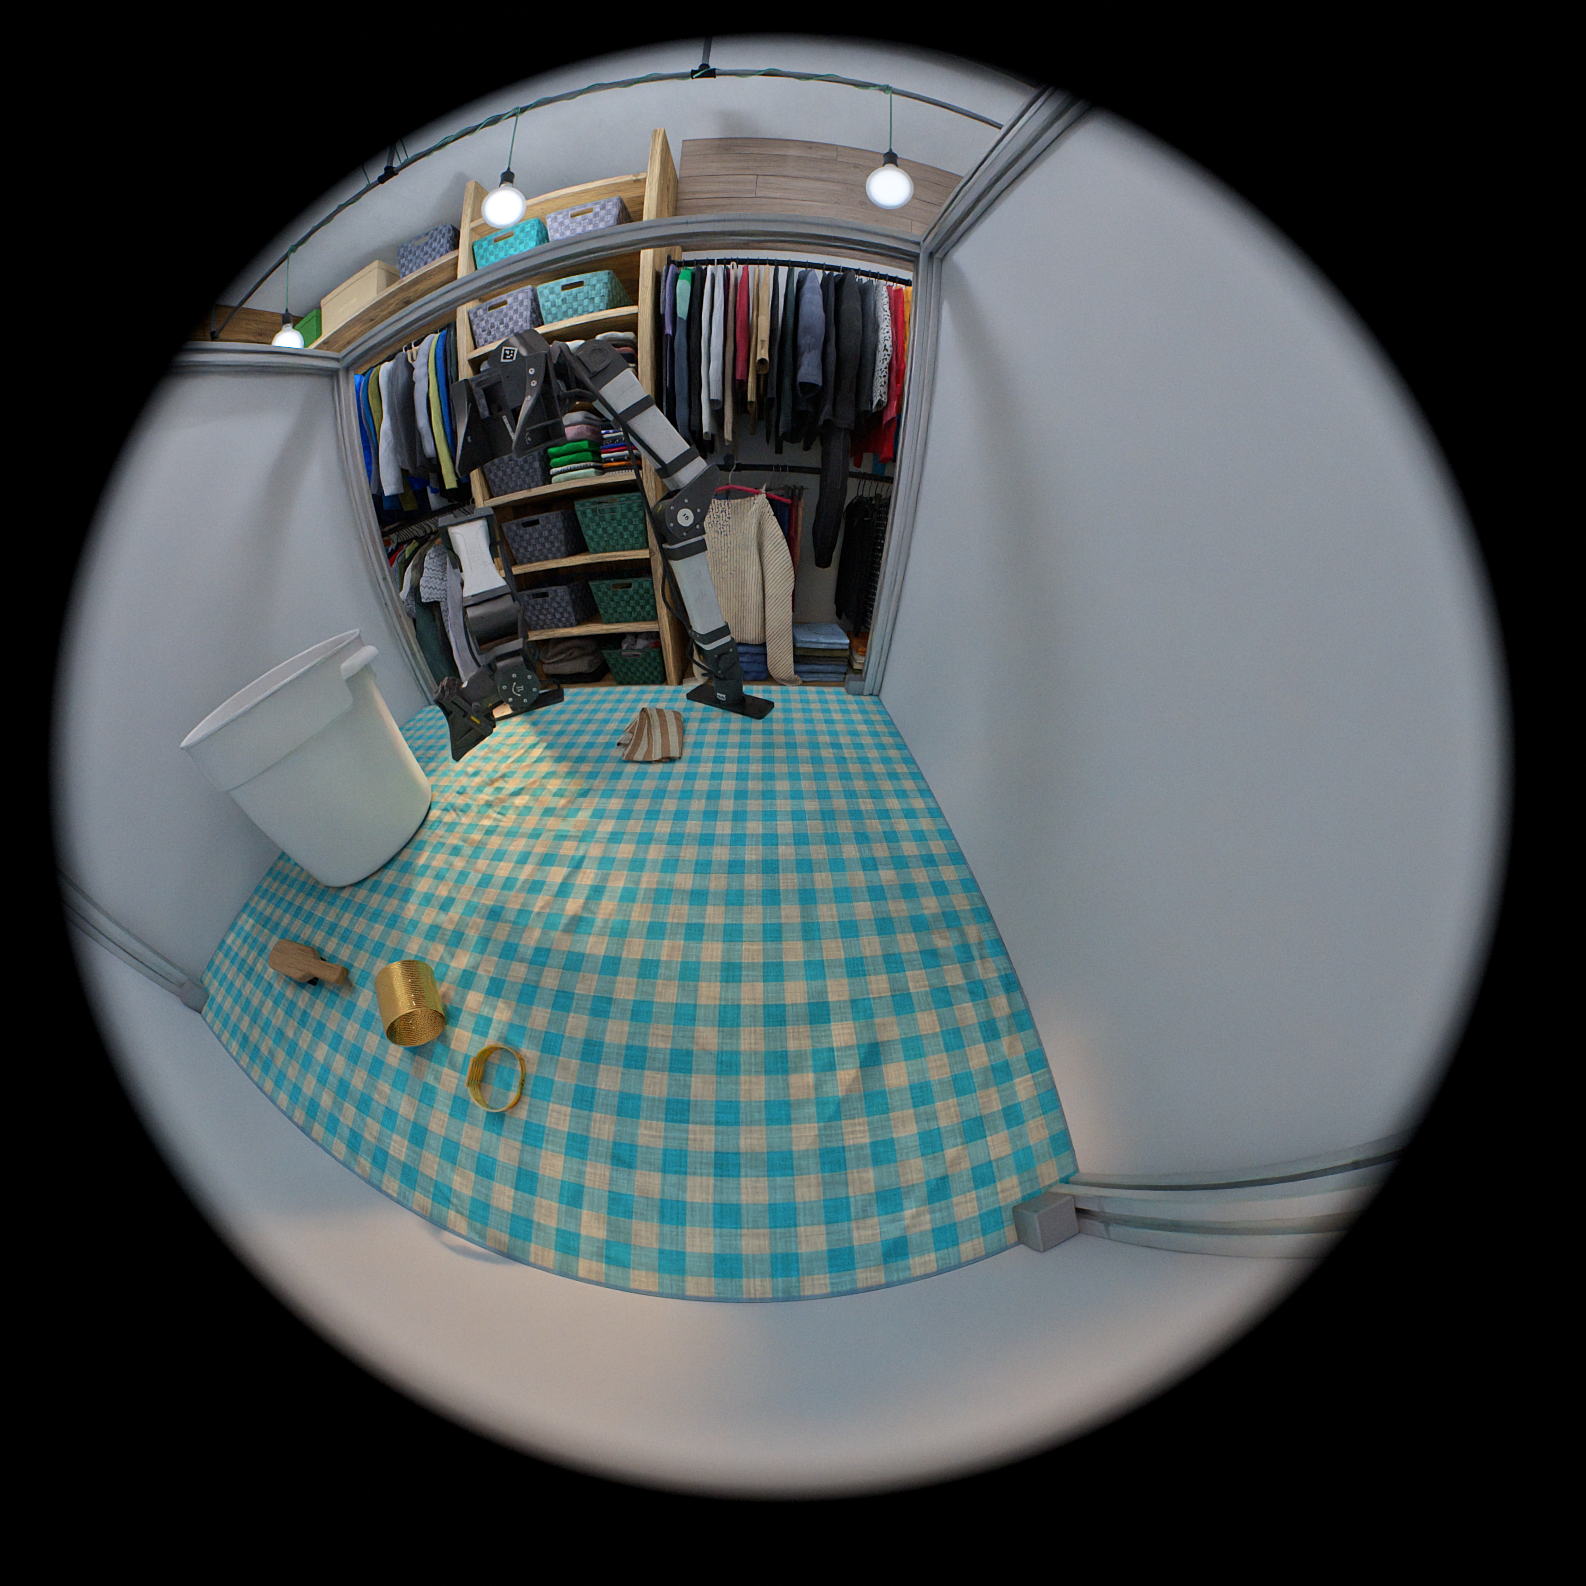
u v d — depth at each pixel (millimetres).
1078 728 248
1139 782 187
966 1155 174
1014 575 311
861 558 1180
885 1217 142
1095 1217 82
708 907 365
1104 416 145
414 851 369
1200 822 136
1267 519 64
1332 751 53
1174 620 147
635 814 468
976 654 400
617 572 1389
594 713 681
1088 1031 192
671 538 446
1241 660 104
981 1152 173
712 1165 176
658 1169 168
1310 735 66
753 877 399
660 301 520
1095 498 186
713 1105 215
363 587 452
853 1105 218
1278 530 60
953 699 463
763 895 381
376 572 464
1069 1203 104
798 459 1219
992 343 222
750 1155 185
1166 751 164
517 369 174
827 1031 269
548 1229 107
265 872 248
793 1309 80
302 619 315
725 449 1172
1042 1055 231
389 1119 124
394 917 287
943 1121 200
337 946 229
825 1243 128
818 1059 249
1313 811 63
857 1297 87
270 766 166
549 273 376
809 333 595
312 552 295
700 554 491
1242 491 72
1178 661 149
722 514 1121
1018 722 329
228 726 112
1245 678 103
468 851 386
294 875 272
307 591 310
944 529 442
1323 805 58
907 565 588
